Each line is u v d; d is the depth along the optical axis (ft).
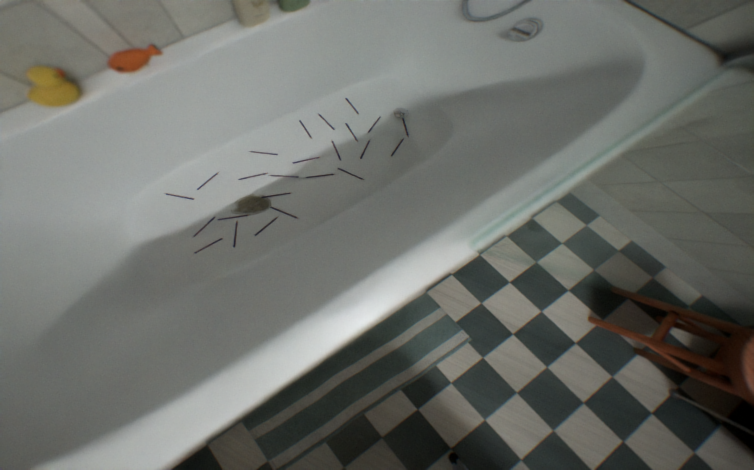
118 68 1.329
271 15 1.600
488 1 2.034
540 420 2.333
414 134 2.852
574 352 2.511
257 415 2.312
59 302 1.696
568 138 1.398
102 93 1.409
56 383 1.314
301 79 2.425
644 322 2.602
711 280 2.515
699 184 2.041
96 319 1.766
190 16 1.421
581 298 2.672
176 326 1.710
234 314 1.503
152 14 1.297
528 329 2.575
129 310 1.936
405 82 3.035
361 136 2.847
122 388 1.199
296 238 2.432
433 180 2.066
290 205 2.582
